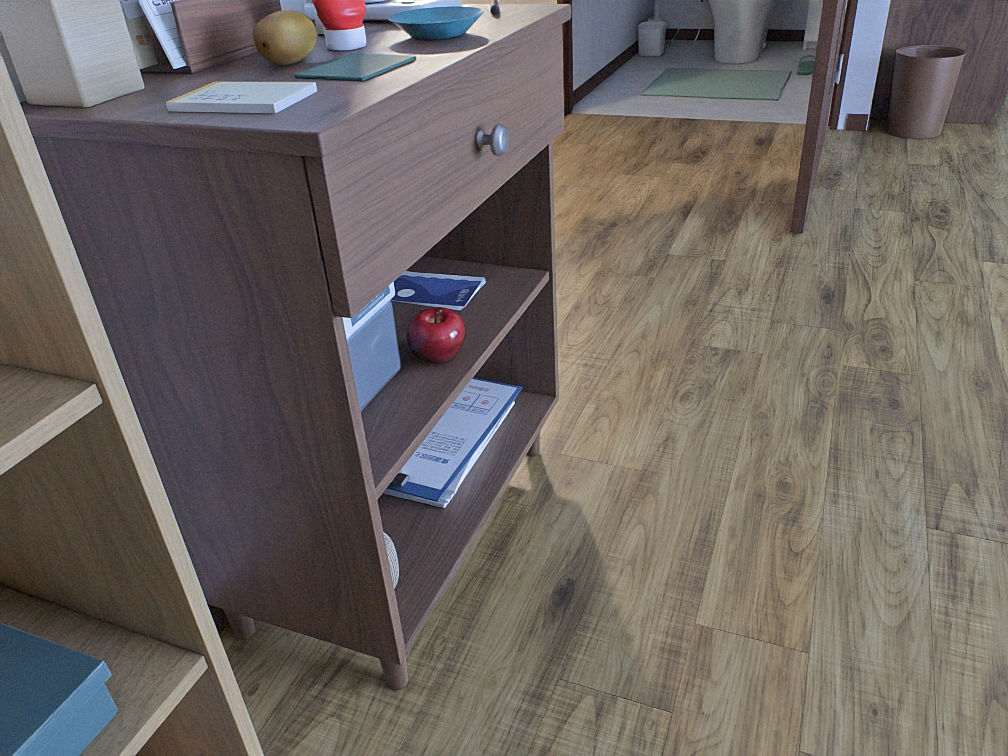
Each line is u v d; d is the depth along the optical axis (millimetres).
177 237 735
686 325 1836
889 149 2801
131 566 662
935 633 1088
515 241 1281
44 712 586
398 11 1009
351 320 913
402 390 1013
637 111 3402
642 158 2869
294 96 688
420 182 787
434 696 1049
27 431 501
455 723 1014
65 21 685
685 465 1416
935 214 2296
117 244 770
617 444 1478
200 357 811
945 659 1053
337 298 702
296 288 712
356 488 827
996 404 1516
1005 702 996
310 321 727
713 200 2485
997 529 1244
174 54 810
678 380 1646
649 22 4292
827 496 1328
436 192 822
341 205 666
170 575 646
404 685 1061
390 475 881
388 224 742
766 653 1076
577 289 2021
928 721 980
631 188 2615
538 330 1355
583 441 1491
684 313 1884
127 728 639
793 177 2618
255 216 686
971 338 1720
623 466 1423
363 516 847
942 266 2015
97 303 828
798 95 3475
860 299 1894
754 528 1275
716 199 2490
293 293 717
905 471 1370
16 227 491
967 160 2661
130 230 753
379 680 1074
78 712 612
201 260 739
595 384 1651
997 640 1073
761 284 1988
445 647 1114
